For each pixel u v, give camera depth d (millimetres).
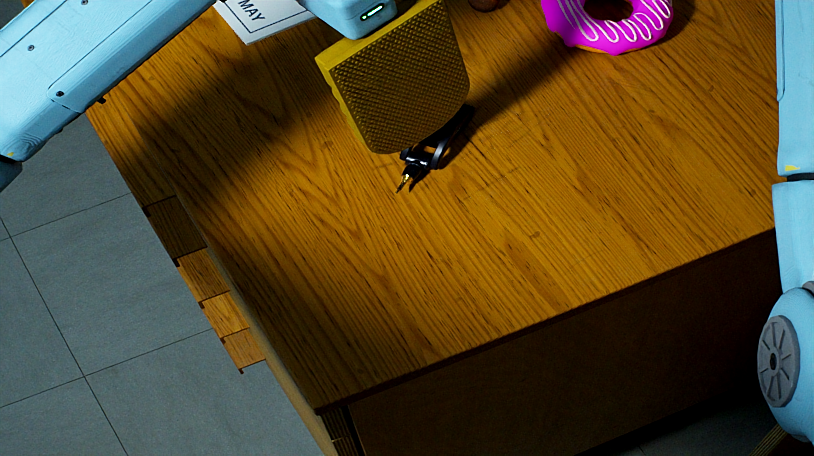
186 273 1354
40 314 1978
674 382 1470
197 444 1863
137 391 1908
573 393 1312
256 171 1081
